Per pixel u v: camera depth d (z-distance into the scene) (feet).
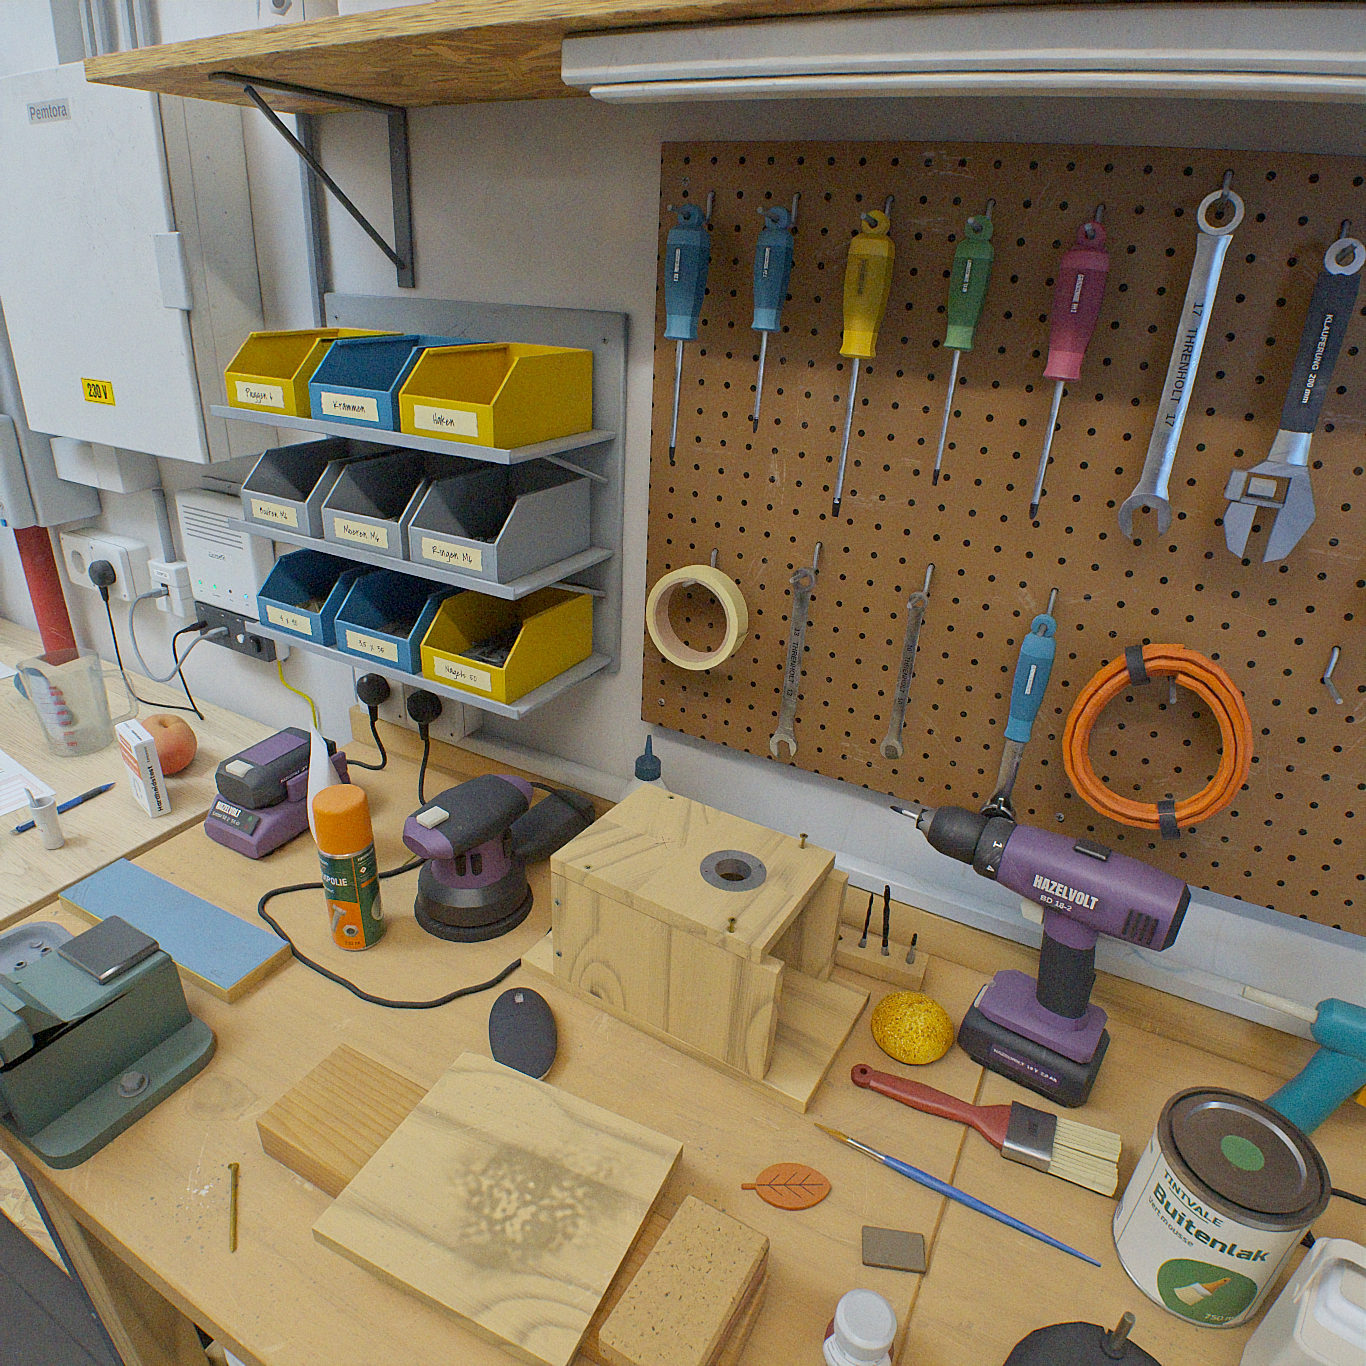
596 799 3.418
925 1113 2.369
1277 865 2.293
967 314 2.046
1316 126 1.774
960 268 2.019
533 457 2.480
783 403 2.491
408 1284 1.730
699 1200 1.896
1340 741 2.115
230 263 3.249
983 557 2.381
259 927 2.888
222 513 3.791
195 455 3.378
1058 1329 1.799
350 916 2.750
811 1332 1.842
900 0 1.447
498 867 2.921
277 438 3.638
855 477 2.470
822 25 1.549
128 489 4.022
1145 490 2.017
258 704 4.425
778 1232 2.047
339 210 3.077
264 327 3.451
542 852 3.161
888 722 2.697
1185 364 1.895
